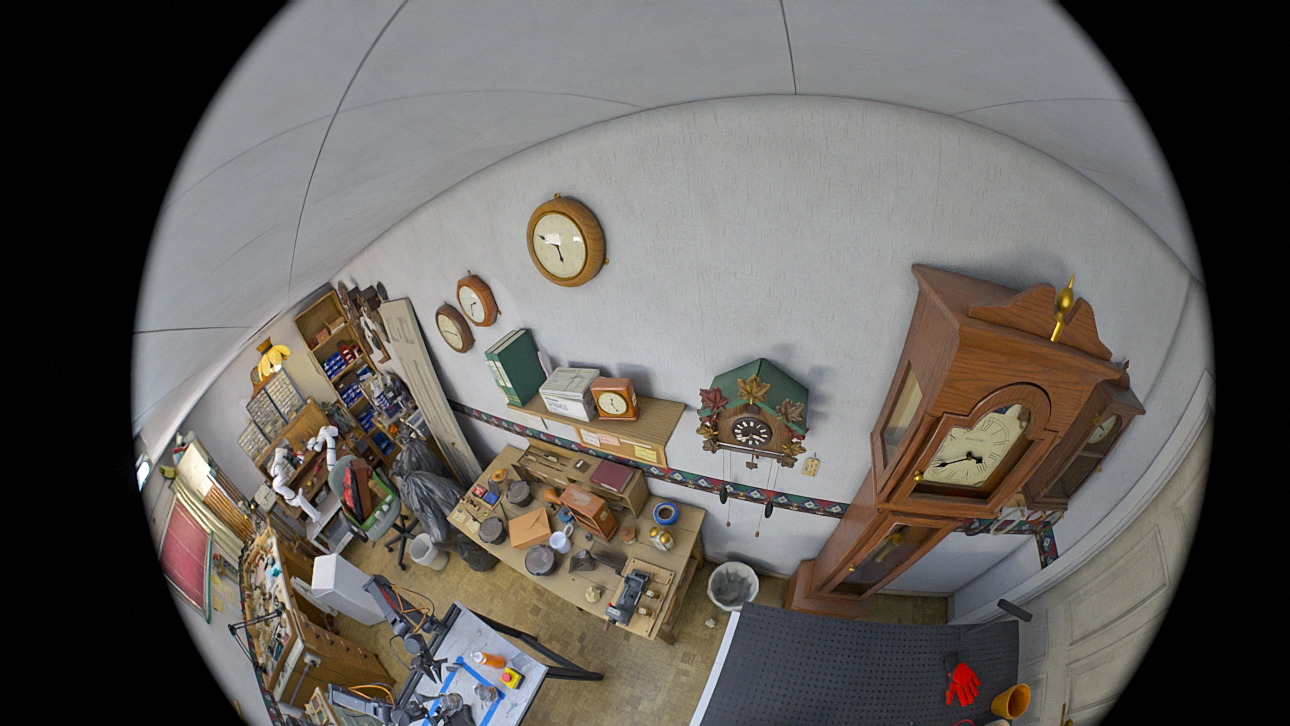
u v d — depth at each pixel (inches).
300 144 3.04
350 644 37.35
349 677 27.37
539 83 9.30
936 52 4.28
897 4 2.63
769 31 6.41
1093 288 10.15
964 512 21.08
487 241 35.33
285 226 7.23
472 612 42.02
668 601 43.40
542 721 42.10
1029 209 11.62
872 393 29.13
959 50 3.37
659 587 44.92
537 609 66.33
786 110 16.84
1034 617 20.62
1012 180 11.30
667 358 36.96
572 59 7.72
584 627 62.70
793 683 27.74
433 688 26.44
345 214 14.38
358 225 21.61
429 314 53.13
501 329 45.96
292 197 5.43
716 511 56.00
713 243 26.31
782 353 30.73
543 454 63.59
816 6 4.10
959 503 20.71
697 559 68.75
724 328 31.54
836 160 17.93
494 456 89.37
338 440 89.87
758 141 19.26
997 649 19.10
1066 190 8.08
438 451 88.59
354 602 47.02
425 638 54.77
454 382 67.59
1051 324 9.57
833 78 10.84
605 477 53.06
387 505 70.37
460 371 62.13
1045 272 13.35
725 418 32.18
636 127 21.39
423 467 70.84
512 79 7.89
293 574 39.49
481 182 29.54
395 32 1.98
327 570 44.57
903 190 17.00
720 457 45.07
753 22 5.82
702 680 50.73
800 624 34.25
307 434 71.53
